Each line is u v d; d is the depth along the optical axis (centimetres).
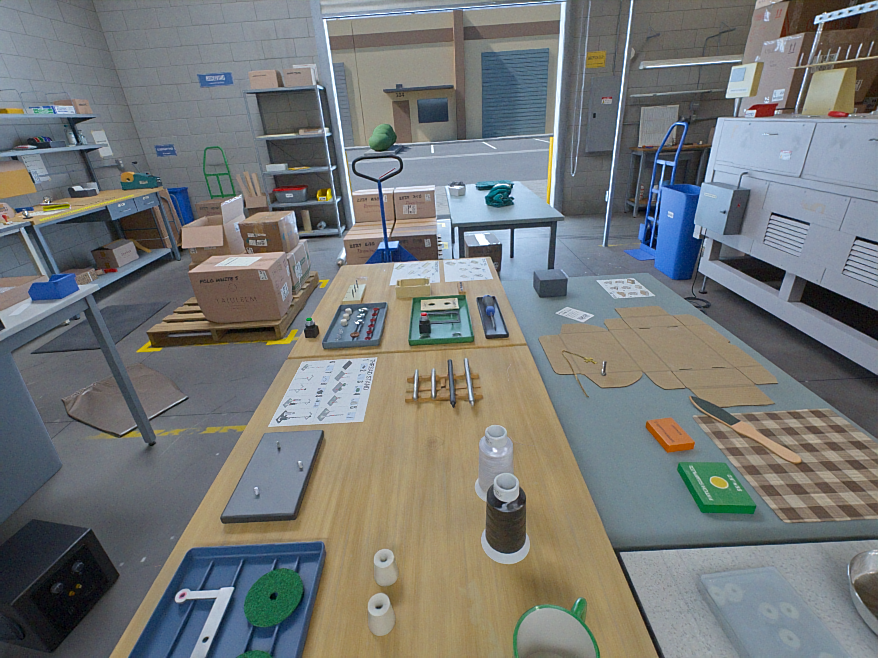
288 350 306.4
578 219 605.9
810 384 234.4
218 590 56.3
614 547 72.6
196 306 359.8
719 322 304.9
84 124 490.9
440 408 90.5
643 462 89.2
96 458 215.5
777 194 256.7
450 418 87.3
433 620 52.6
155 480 199.4
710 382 112.3
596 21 527.2
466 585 56.3
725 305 329.0
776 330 289.7
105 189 516.4
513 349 110.9
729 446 91.5
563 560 58.5
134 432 232.5
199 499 187.5
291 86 524.2
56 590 132.8
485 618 52.5
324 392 98.4
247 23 524.8
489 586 56.0
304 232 601.9
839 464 85.3
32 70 430.2
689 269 375.4
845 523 73.9
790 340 277.0
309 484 73.7
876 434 197.8
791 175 243.7
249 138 582.3
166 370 291.2
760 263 340.8
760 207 270.8
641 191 600.0
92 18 511.8
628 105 568.8
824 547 62.1
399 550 61.4
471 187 418.8
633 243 487.4
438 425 85.6
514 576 57.0
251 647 50.9
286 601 54.5
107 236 515.3
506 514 55.3
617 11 522.9
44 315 162.6
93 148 480.8
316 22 522.1
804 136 234.2
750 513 76.7
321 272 461.6
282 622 53.2
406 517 66.4
